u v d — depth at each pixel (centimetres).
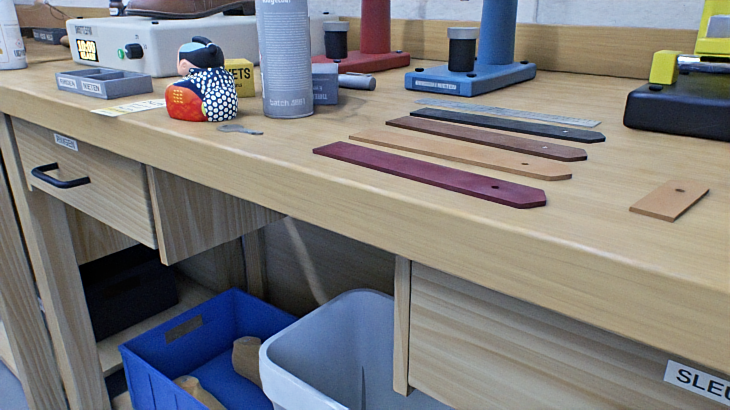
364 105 60.5
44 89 71.3
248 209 74.5
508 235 30.1
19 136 85.9
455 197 34.0
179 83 53.0
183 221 66.8
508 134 48.4
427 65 90.9
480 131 48.0
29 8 149.3
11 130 89.3
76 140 72.0
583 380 33.2
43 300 104.4
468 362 38.8
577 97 64.2
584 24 81.7
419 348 41.6
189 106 52.8
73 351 106.7
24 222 97.5
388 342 91.5
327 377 90.0
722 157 41.6
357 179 37.3
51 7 150.2
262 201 44.1
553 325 33.4
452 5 94.7
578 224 30.1
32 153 84.3
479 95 65.7
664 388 30.1
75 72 72.0
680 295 25.2
